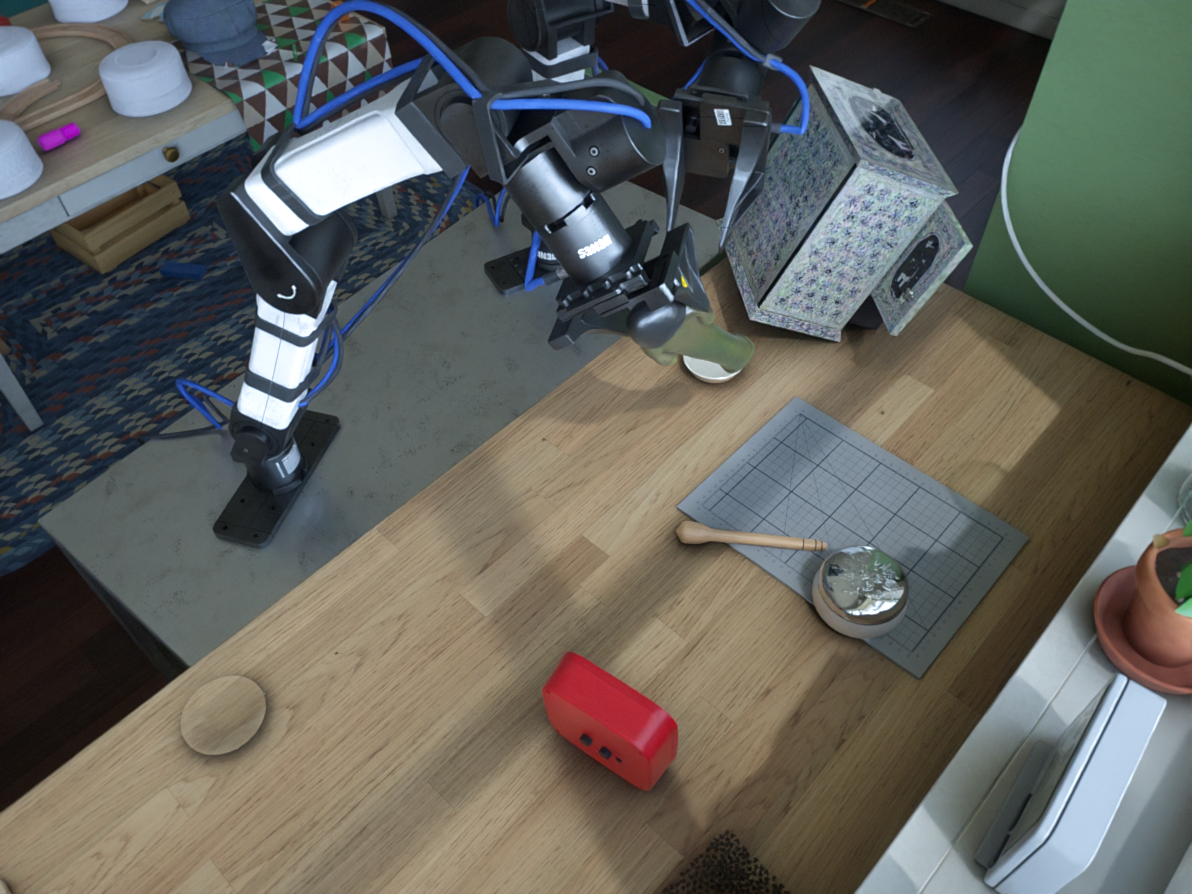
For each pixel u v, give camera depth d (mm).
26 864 803
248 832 817
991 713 658
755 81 837
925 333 1192
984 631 924
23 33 2121
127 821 825
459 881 788
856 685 891
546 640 930
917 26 3330
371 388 1221
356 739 869
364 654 925
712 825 812
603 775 842
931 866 595
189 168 2872
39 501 2063
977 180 2741
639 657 916
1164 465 794
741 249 1193
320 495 1112
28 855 808
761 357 1171
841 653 913
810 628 931
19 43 2093
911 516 1010
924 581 958
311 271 797
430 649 926
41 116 2044
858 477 1045
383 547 1005
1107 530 995
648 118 653
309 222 762
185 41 2164
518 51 672
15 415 2232
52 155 1955
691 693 890
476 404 1199
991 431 1086
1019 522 1005
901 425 1095
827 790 829
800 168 1095
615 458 1074
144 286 2523
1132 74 988
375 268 2543
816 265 1090
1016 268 1222
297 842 811
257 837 814
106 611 1888
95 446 2162
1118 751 532
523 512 1029
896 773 837
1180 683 662
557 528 1015
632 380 1152
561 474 1062
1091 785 520
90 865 802
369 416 1190
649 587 965
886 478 1043
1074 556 976
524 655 920
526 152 682
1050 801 518
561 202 695
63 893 787
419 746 864
